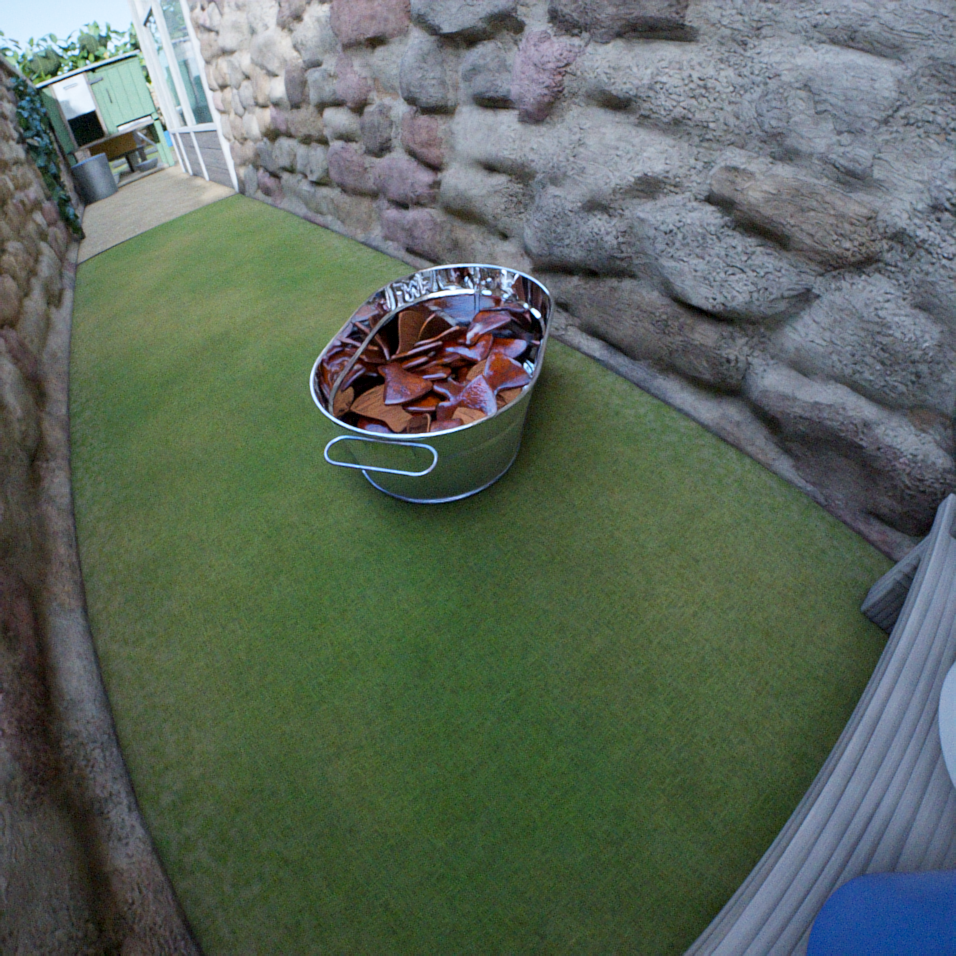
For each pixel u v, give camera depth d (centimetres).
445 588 52.8
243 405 76.8
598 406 71.5
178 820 35.9
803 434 54.3
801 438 55.2
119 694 44.3
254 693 45.1
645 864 33.3
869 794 21.7
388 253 114.9
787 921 18.0
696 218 50.6
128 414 78.4
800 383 53.5
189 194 219.2
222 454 69.1
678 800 36.6
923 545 38.6
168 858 33.4
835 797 22.0
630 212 57.5
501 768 39.8
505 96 60.7
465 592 52.3
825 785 22.8
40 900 19.3
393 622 50.3
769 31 31.2
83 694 41.1
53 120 245.4
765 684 42.8
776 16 29.5
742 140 41.6
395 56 72.0
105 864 29.0
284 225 144.5
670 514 57.6
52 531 55.2
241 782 38.9
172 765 39.5
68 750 33.7
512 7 48.2
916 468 43.9
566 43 47.2
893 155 30.1
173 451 70.4
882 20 23.1
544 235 72.1
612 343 76.0
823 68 29.3
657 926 29.7
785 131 35.9
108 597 52.7
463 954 29.2
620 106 49.4
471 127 70.1
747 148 41.7
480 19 52.8
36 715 31.4
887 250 36.1
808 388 52.7
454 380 73.7
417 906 32.0
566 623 49.2
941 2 18.8
